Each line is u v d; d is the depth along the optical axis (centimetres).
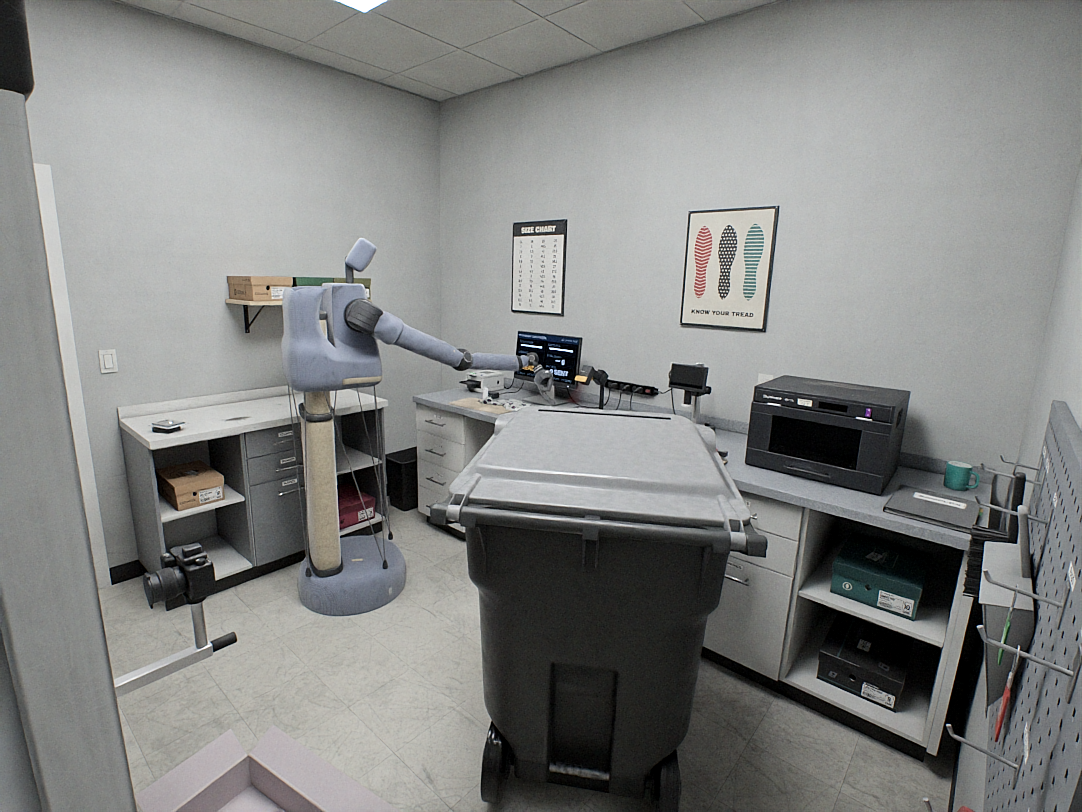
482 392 357.3
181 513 259.7
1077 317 118.0
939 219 212.8
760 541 125.2
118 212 263.1
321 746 190.9
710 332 282.4
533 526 134.1
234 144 297.0
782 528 204.2
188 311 293.1
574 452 168.7
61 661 13.8
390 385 399.7
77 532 13.7
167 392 291.5
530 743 163.2
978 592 107.5
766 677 223.8
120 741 15.2
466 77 341.9
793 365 257.4
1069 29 181.0
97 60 247.7
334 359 243.5
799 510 199.2
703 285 279.7
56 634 13.6
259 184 310.1
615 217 310.1
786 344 258.2
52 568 13.4
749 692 221.5
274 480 289.0
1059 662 57.2
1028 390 202.0
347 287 248.5
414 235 394.9
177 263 285.6
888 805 172.6
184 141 279.1
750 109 253.9
